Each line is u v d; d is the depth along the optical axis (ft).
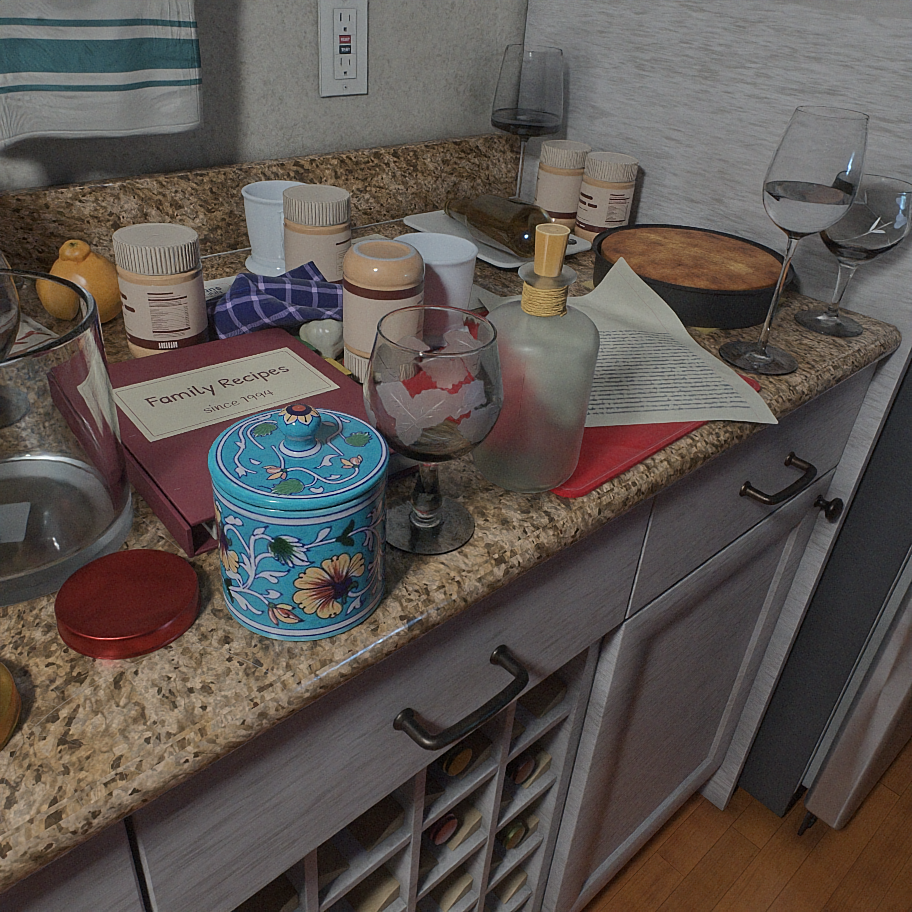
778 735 4.375
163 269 2.241
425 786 2.464
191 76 2.725
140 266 2.228
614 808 3.512
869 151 2.997
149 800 1.328
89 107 2.539
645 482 2.124
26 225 2.735
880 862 4.492
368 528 1.479
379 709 1.784
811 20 3.000
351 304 2.285
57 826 1.225
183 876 1.560
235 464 1.435
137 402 2.068
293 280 2.560
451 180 3.948
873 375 3.247
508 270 3.351
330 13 3.207
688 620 3.076
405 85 3.613
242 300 2.430
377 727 1.812
